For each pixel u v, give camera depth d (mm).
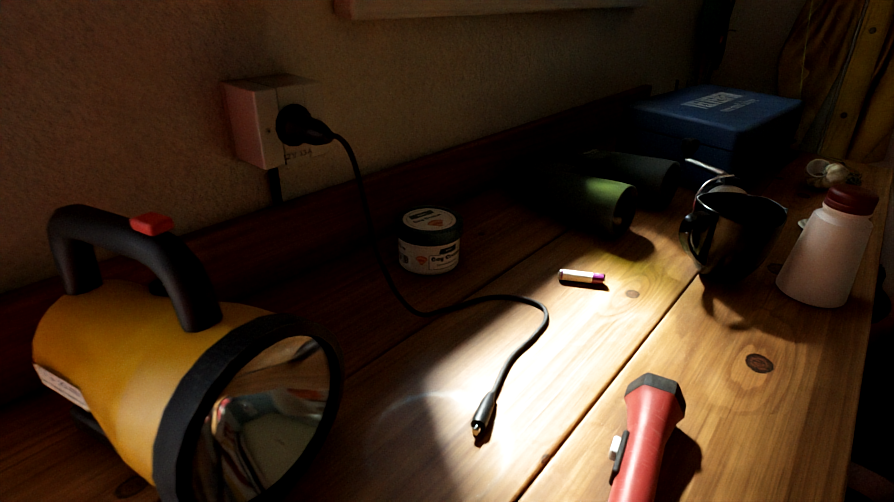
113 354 254
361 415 341
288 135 390
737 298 491
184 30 357
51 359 280
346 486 294
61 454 303
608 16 848
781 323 458
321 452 314
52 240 275
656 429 308
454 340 414
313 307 444
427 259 487
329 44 451
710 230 479
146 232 231
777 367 405
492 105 675
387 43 502
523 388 371
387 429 332
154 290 301
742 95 864
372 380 370
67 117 322
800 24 1188
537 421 344
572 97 846
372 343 406
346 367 380
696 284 510
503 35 643
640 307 469
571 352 409
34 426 320
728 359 411
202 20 364
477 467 310
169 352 239
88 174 341
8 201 313
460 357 397
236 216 437
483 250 549
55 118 317
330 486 294
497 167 700
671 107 754
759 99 841
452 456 316
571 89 834
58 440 312
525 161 678
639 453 291
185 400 219
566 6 683
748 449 332
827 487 310
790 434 345
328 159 493
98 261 364
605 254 556
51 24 300
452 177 627
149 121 359
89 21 314
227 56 386
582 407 357
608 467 315
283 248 463
